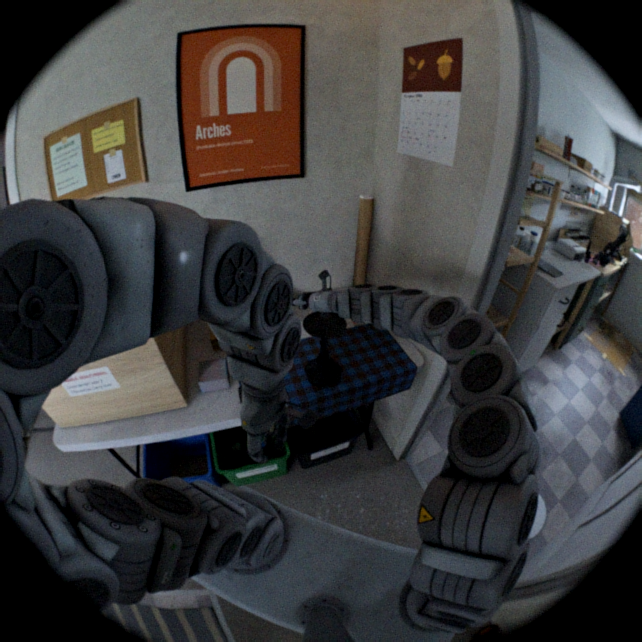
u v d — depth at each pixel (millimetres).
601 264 1586
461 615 148
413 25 563
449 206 761
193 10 470
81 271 86
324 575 379
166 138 759
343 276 1388
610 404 1480
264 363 310
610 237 1882
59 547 61
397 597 331
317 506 1197
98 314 98
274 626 667
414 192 898
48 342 74
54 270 72
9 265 51
